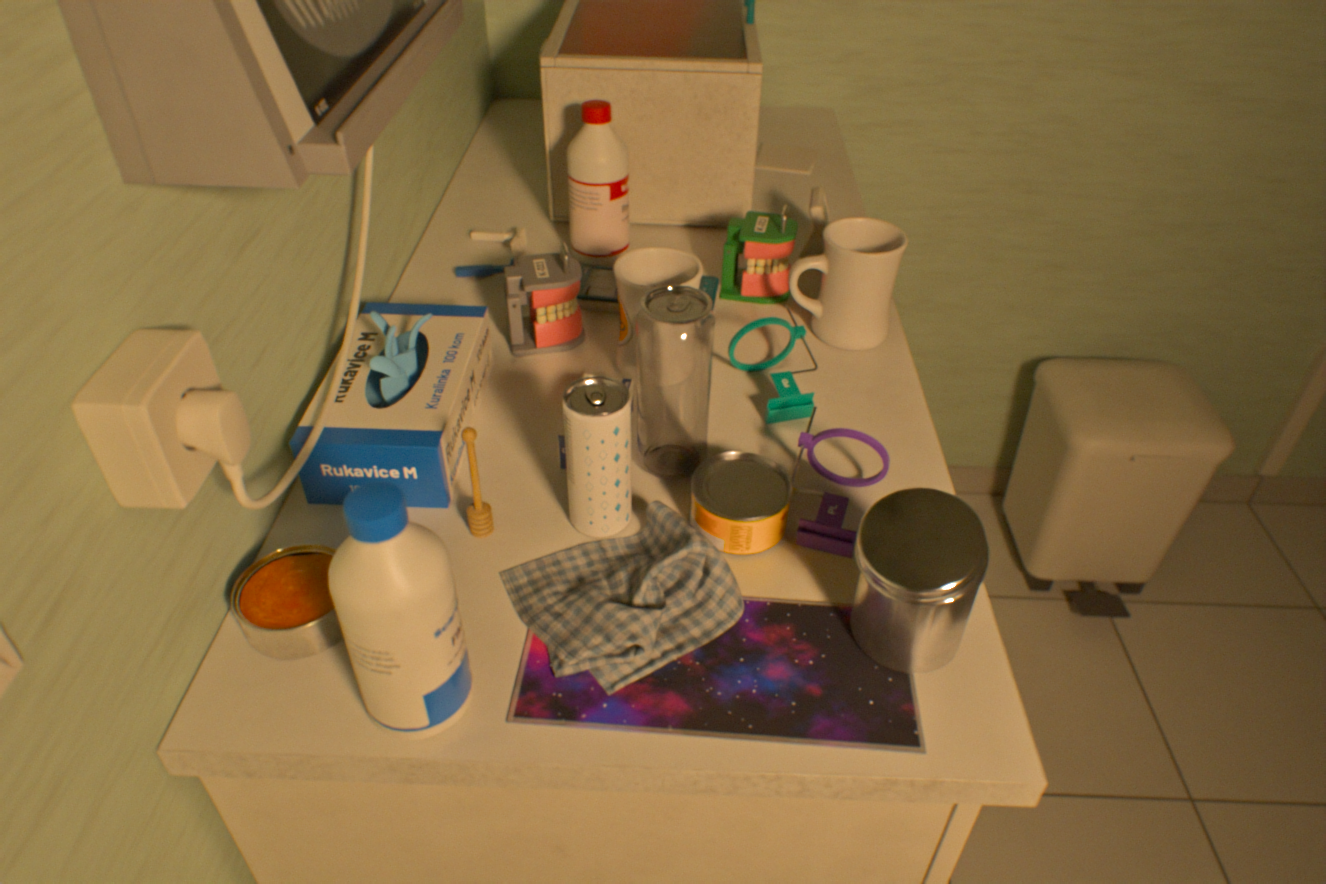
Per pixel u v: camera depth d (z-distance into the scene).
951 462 2.142
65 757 0.531
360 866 0.737
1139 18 1.529
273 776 0.637
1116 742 1.673
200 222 0.660
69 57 0.515
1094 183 1.710
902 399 0.952
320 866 0.739
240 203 0.718
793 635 0.706
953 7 1.526
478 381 0.914
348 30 0.661
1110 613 1.852
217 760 0.627
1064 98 1.614
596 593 0.702
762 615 0.721
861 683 0.673
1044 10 1.525
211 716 0.643
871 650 0.684
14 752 0.489
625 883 0.743
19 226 0.480
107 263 0.555
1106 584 1.973
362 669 0.589
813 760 0.626
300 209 0.831
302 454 0.728
